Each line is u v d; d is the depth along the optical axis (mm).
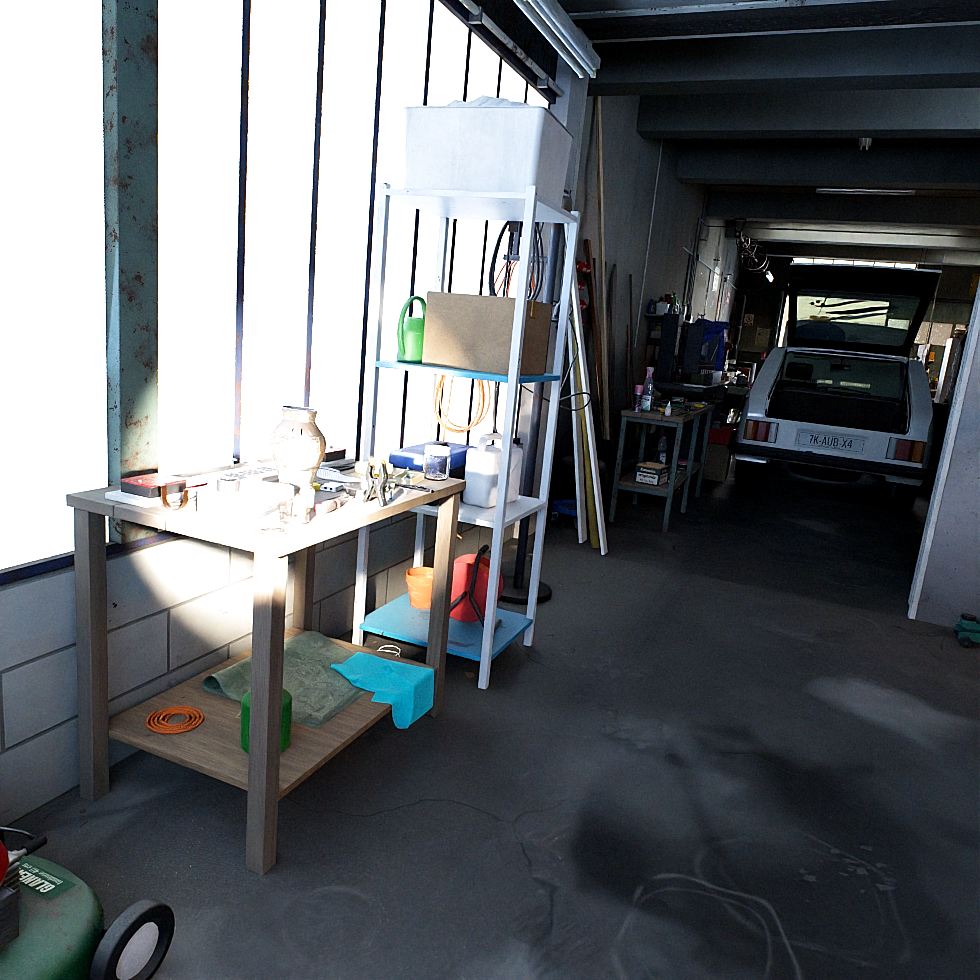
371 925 1655
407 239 3155
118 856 1785
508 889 1800
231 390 2361
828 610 4017
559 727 2561
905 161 8740
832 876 1954
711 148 9513
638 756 2430
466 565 2939
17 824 1859
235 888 1722
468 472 2855
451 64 3241
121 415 1949
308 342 2657
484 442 2819
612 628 3480
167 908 1475
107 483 1998
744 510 6330
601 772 2320
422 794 2129
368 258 2905
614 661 3127
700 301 13135
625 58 5530
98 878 1713
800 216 11808
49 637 1866
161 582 2170
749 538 5399
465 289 3722
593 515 4714
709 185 11729
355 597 2937
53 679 1896
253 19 2189
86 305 1855
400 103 2941
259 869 1766
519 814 2082
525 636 3193
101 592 1874
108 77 1788
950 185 8719
